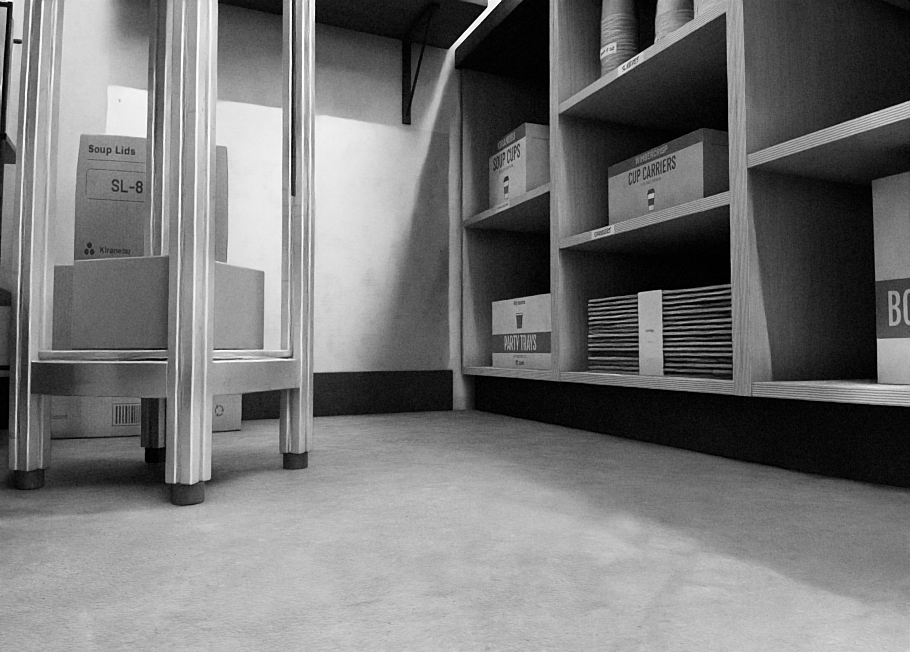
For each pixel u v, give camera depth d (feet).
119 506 2.759
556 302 5.456
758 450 3.810
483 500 2.822
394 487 3.099
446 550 2.121
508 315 6.639
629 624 1.555
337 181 6.742
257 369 3.227
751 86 3.756
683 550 2.134
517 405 6.371
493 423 5.815
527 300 6.297
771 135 3.803
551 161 5.570
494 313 6.923
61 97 5.788
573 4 5.604
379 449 4.302
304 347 3.633
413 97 7.122
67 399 4.920
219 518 2.561
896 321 3.253
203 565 1.995
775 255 3.776
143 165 5.237
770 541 2.230
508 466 3.650
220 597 1.733
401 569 1.941
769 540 2.242
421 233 7.088
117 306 3.124
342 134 6.785
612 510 2.660
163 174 3.918
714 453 4.110
